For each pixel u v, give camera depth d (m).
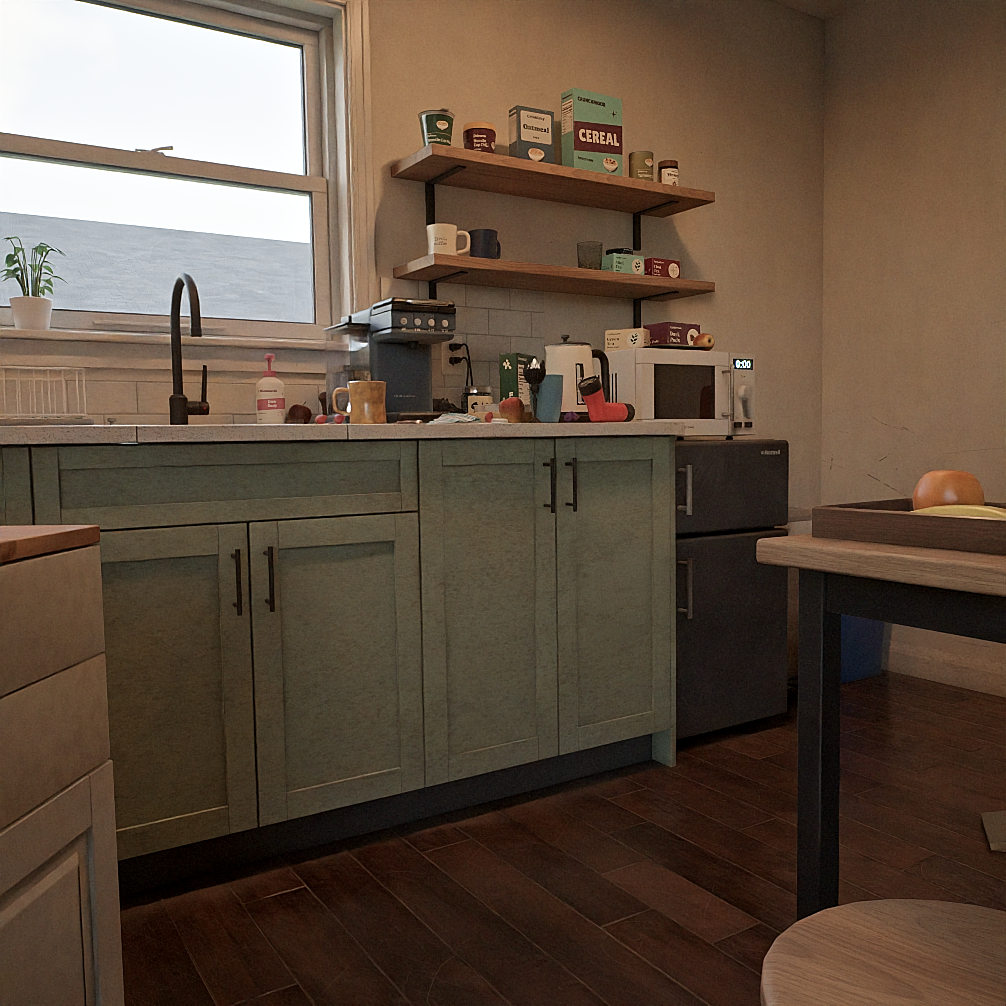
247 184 2.490
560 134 2.923
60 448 1.646
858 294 3.479
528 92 2.852
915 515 0.953
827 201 3.575
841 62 3.490
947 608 0.902
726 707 2.661
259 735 1.866
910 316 3.303
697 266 3.259
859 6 3.414
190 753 1.802
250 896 1.805
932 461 3.260
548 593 2.228
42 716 0.956
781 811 2.172
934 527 0.937
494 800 2.264
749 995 1.463
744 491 2.655
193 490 1.780
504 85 2.805
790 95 3.463
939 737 2.679
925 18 3.198
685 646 2.563
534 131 2.700
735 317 3.370
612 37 3.012
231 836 1.922
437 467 2.050
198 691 1.804
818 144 3.558
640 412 2.600
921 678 3.320
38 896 0.944
